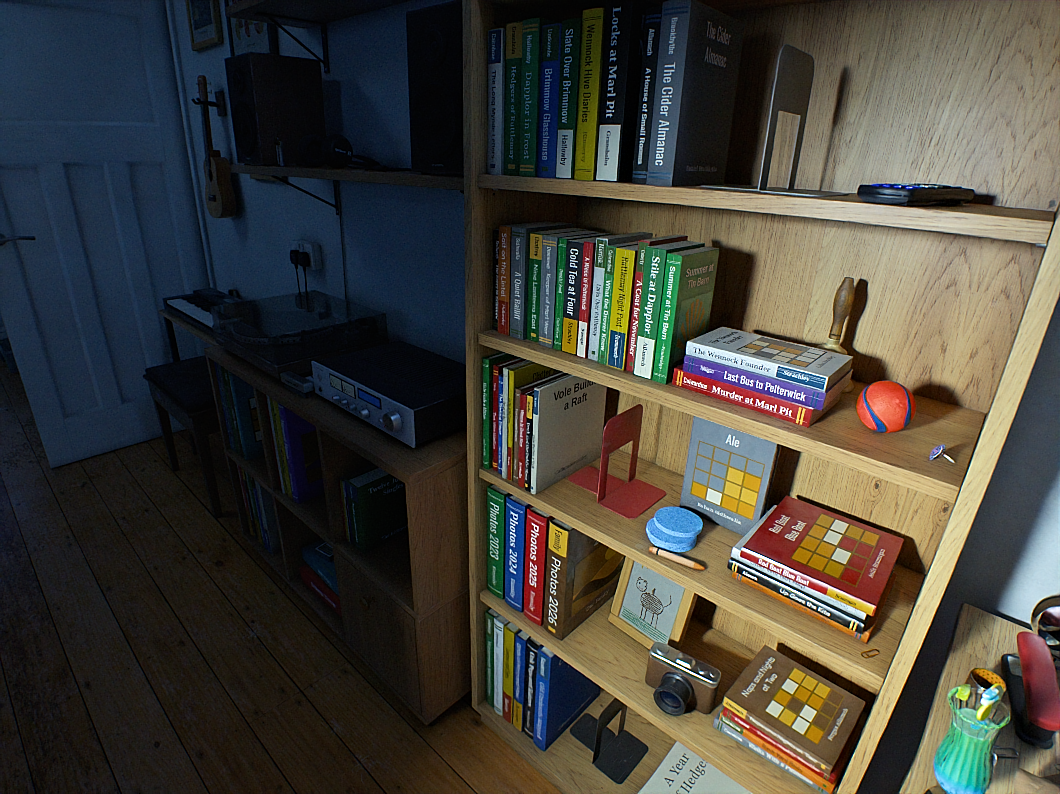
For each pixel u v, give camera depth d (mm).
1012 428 777
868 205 567
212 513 2236
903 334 808
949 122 704
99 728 1368
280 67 1479
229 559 1988
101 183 2337
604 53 747
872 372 850
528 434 1022
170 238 2595
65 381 2441
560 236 900
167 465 2569
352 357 1403
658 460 1168
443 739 1396
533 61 812
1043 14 613
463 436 1233
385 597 1300
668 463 1153
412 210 1553
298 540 1749
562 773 1245
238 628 1699
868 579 757
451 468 1157
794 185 772
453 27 932
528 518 1107
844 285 787
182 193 2566
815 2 764
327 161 1369
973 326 747
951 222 523
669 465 1153
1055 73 621
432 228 1517
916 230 762
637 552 912
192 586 1855
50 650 1578
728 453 933
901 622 775
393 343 1513
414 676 1313
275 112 1504
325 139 1354
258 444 1802
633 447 1077
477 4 833
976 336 747
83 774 1258
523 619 1195
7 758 1276
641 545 926
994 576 839
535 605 1167
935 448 627
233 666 1570
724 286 974
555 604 1120
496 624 1271
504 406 1047
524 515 1115
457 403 1213
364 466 1425
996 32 647
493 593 1260
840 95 779
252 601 1805
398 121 1494
